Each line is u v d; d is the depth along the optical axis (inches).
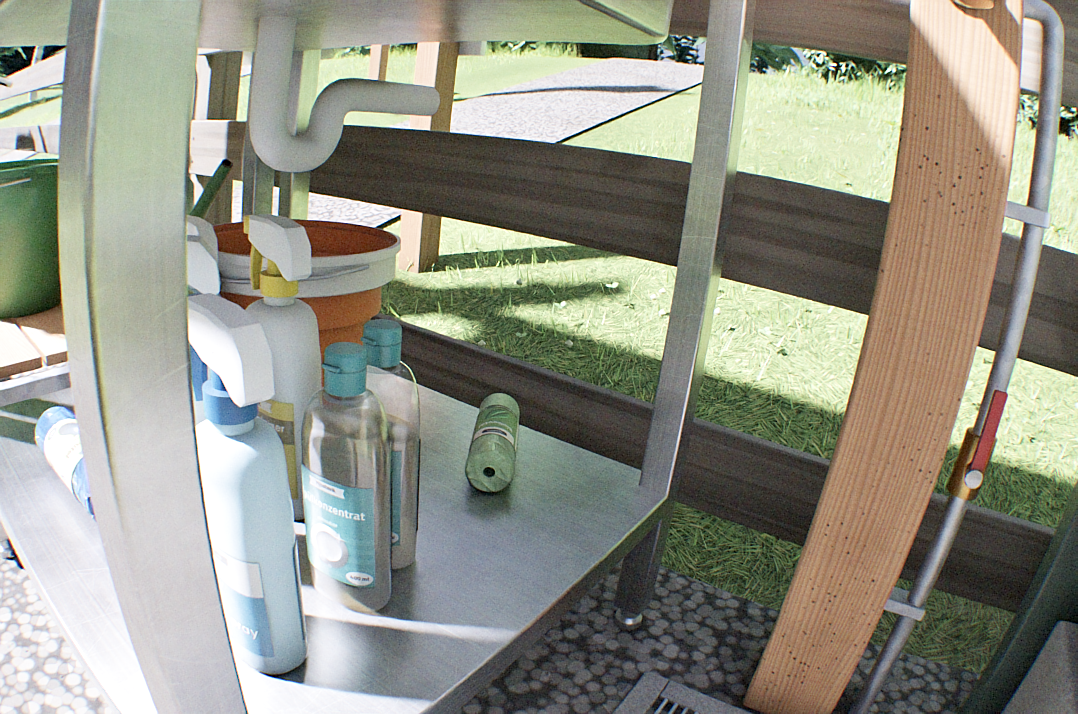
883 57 24.06
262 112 20.84
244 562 13.62
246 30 23.07
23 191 31.89
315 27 22.75
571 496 26.27
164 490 7.63
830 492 21.42
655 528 27.58
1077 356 21.45
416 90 26.58
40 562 16.25
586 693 25.31
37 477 20.53
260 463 13.61
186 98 6.63
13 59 1774.27
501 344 55.20
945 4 16.07
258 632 14.28
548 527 23.94
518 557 21.93
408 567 20.59
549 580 20.87
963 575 25.67
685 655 27.99
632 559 28.52
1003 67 15.52
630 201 32.16
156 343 7.15
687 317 25.09
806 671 22.89
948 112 16.93
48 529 17.91
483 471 25.61
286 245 19.51
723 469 32.04
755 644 28.81
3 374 27.63
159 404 7.35
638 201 31.93
